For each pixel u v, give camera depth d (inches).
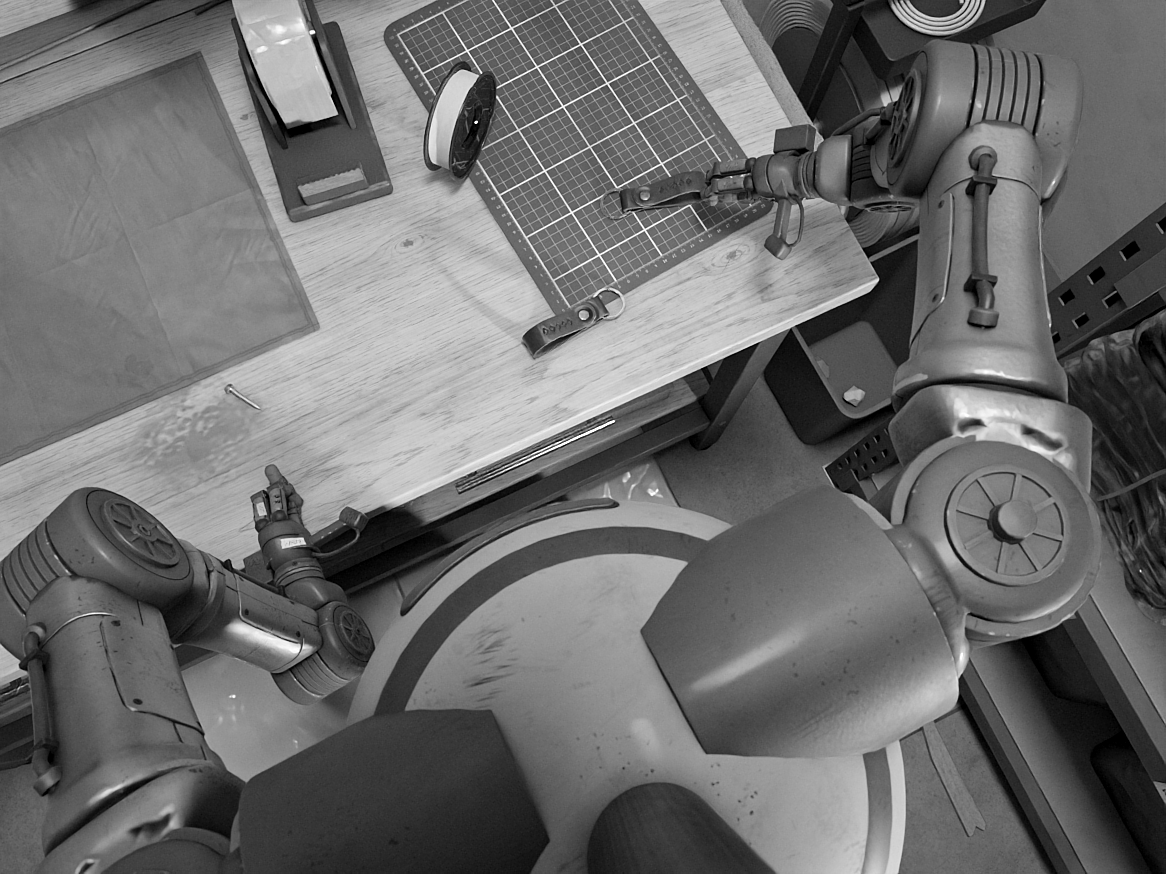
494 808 13.75
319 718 61.57
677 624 14.72
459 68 33.19
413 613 16.49
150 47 36.83
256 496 31.08
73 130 35.93
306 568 29.69
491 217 35.51
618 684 14.36
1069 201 62.31
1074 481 15.86
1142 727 41.58
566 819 13.79
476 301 34.76
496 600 15.55
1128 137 55.43
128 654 18.42
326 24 36.32
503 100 36.51
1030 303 17.15
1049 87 18.98
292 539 29.89
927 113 19.19
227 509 32.89
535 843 13.73
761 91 36.91
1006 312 16.96
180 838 15.04
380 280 34.87
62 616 19.03
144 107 36.21
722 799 13.94
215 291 34.62
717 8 37.69
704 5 37.71
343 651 27.74
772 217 35.73
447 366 34.19
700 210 35.65
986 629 15.18
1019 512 14.85
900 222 56.28
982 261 17.22
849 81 52.76
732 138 36.34
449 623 15.59
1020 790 57.58
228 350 34.12
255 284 34.71
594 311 34.13
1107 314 32.39
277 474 32.50
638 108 36.55
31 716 53.70
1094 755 56.75
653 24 37.38
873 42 47.32
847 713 14.47
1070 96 18.93
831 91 54.84
